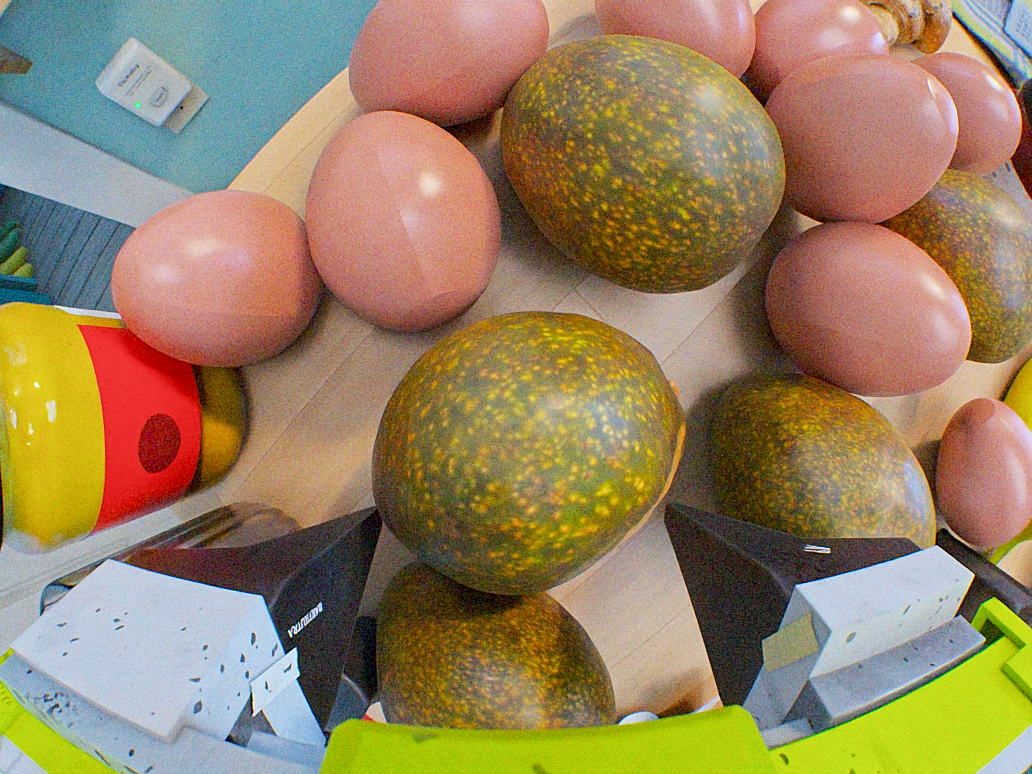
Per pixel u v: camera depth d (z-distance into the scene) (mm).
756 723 54
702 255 95
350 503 163
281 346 130
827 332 106
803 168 102
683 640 159
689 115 75
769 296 131
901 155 75
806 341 115
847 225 104
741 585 69
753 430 115
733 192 82
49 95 220
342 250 103
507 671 93
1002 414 101
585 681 98
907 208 93
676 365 154
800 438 100
